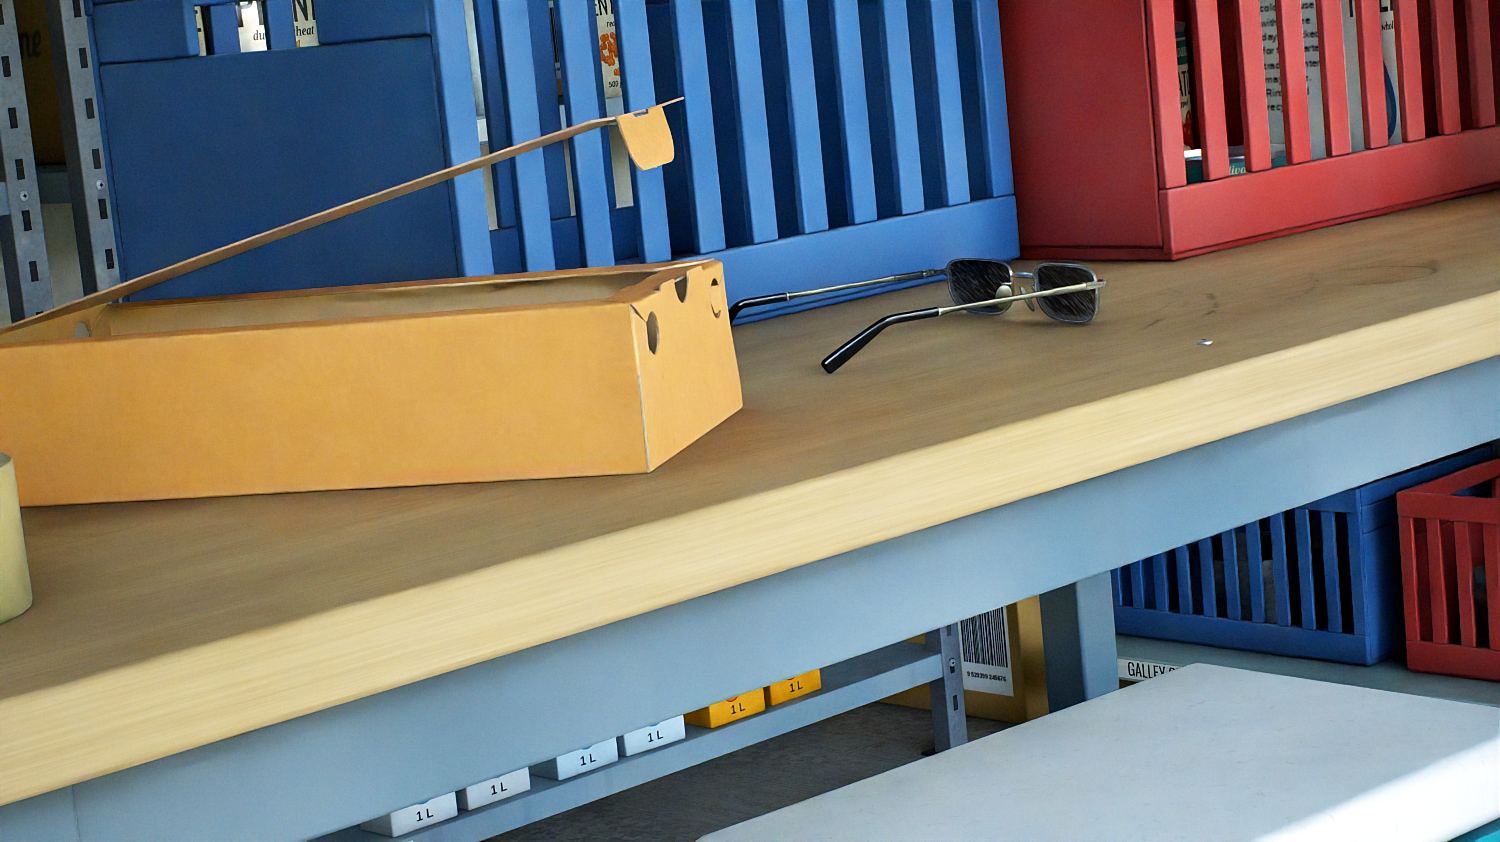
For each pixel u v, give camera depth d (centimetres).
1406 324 126.5
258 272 145.8
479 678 95.7
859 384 122.7
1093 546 117.6
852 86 151.9
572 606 93.7
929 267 156.7
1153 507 120.2
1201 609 370.6
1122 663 362.5
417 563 93.2
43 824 83.9
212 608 89.3
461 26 133.2
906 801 168.3
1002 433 108.2
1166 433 115.0
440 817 319.1
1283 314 131.2
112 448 110.8
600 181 139.7
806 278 149.9
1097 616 211.8
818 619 106.7
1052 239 161.8
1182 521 121.6
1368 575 343.5
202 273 149.4
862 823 164.9
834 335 139.6
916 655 373.4
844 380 124.3
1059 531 116.1
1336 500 343.4
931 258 156.7
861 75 152.4
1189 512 121.9
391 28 134.6
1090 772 170.4
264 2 160.6
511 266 173.7
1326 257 151.3
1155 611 367.5
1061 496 116.0
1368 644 344.2
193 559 97.8
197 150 147.7
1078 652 211.1
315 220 111.9
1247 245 160.5
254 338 108.3
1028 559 114.8
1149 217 156.4
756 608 104.4
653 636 101.0
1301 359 121.1
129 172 152.6
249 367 108.6
